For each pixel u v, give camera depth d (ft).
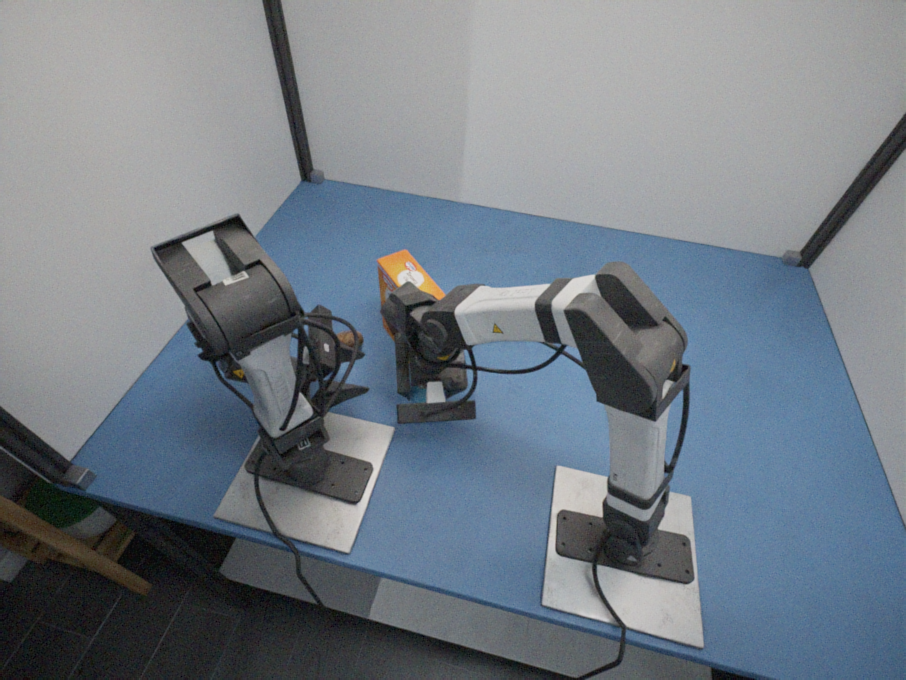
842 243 3.514
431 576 2.273
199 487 2.504
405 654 4.608
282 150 3.972
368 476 2.515
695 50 3.035
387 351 3.140
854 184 3.369
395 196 4.285
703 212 3.815
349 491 2.459
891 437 2.726
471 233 3.985
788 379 3.127
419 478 2.585
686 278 3.730
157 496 2.464
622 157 3.641
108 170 2.431
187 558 3.591
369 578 4.329
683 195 3.750
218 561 5.074
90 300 2.485
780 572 2.349
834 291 3.490
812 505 2.578
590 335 1.448
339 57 3.577
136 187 2.620
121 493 2.467
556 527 2.412
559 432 2.803
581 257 3.842
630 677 3.930
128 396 2.840
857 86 2.979
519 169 3.906
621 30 3.047
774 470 2.702
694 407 2.955
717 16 2.884
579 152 3.688
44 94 2.055
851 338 3.214
